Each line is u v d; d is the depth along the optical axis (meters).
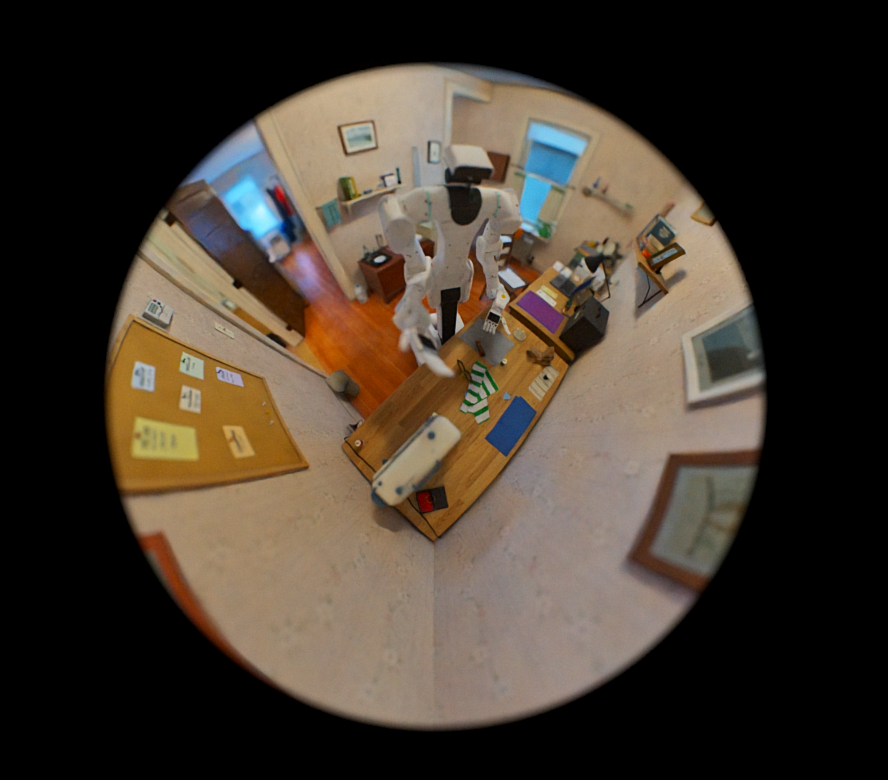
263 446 0.336
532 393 0.817
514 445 0.745
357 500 0.544
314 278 2.108
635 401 0.296
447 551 0.530
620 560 0.115
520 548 0.313
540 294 1.005
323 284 2.045
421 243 1.540
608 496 0.224
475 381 0.819
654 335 0.306
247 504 0.196
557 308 0.975
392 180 0.886
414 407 0.797
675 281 0.229
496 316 0.832
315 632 0.095
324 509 0.380
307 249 2.460
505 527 0.425
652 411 0.227
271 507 0.243
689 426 0.122
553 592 0.158
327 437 0.734
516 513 0.441
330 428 0.835
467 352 0.876
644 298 0.424
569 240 1.403
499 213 0.353
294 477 0.377
